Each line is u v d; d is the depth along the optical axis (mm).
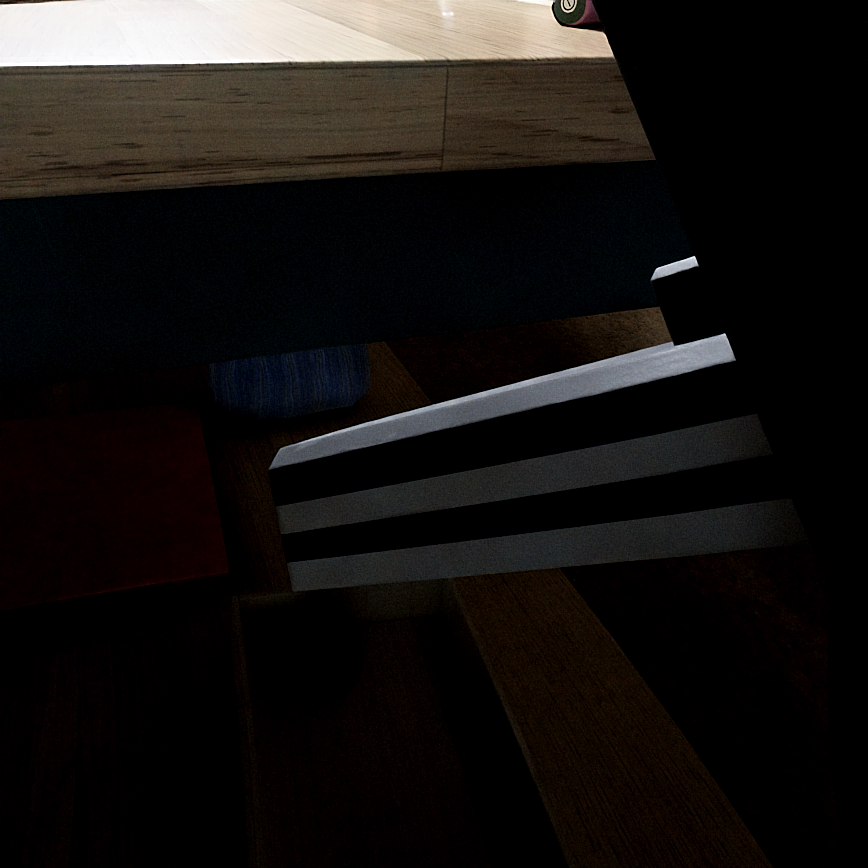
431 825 625
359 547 90
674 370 70
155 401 1139
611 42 65
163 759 664
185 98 223
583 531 73
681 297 78
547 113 259
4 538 834
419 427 87
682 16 62
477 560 80
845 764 523
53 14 312
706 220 59
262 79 228
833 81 56
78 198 289
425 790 644
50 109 213
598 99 264
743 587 1202
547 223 351
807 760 995
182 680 725
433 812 632
